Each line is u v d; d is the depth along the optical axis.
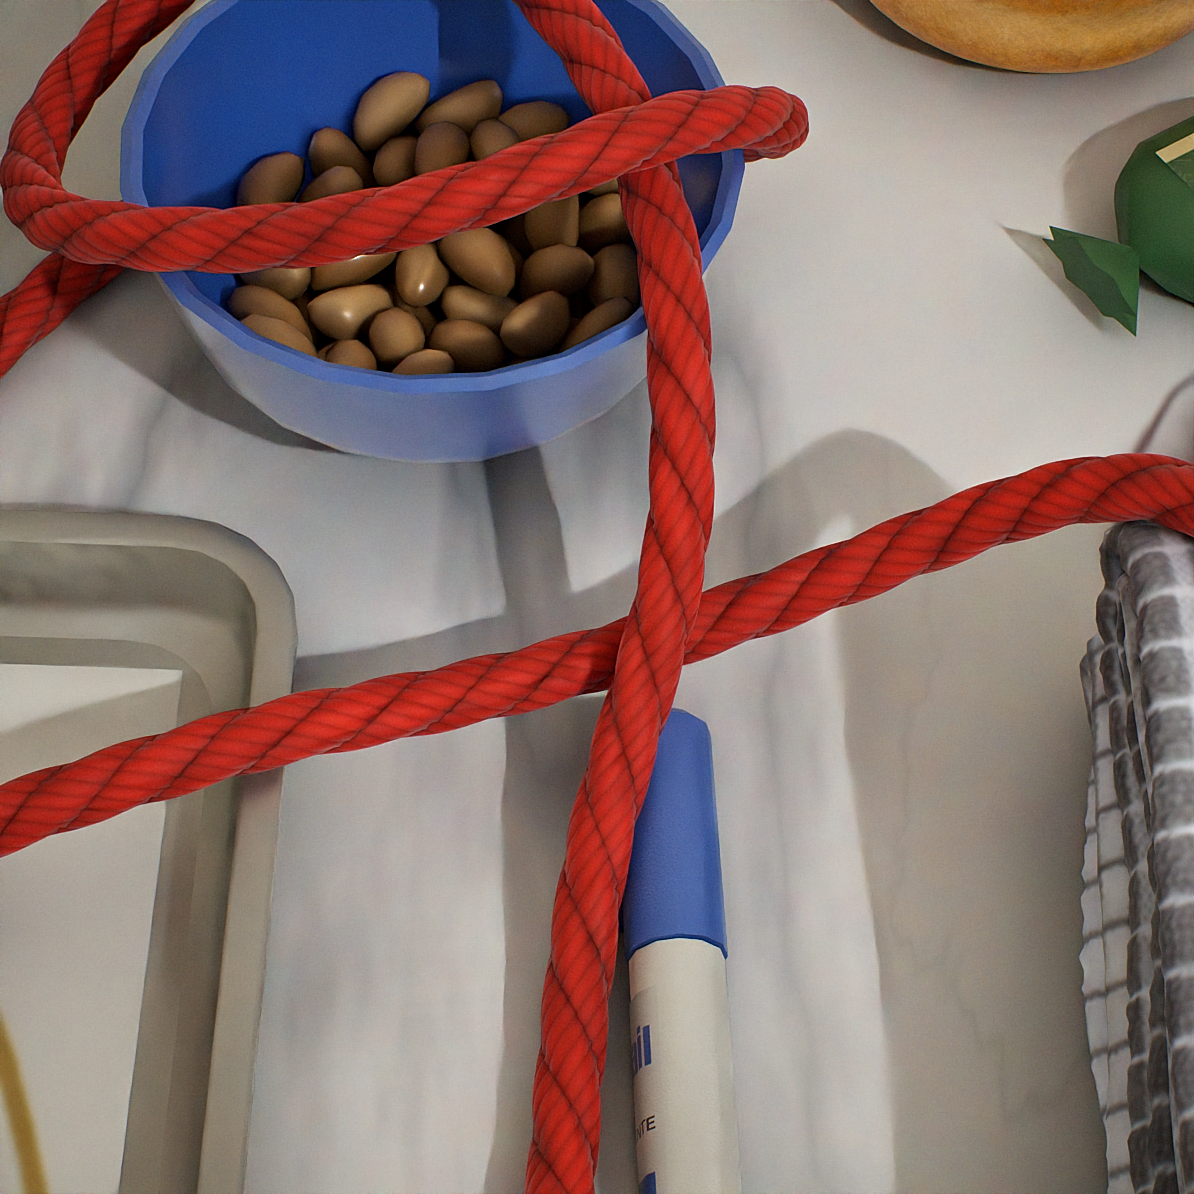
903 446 0.577
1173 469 0.483
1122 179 0.597
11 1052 0.496
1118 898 0.490
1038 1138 0.495
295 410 0.533
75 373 0.582
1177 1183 0.448
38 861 0.516
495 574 0.557
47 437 0.573
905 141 0.622
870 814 0.530
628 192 0.524
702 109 0.519
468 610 0.552
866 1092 0.499
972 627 0.553
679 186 0.525
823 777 0.534
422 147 0.573
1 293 0.593
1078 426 0.581
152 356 0.585
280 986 0.508
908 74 0.633
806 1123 0.496
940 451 0.576
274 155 0.578
